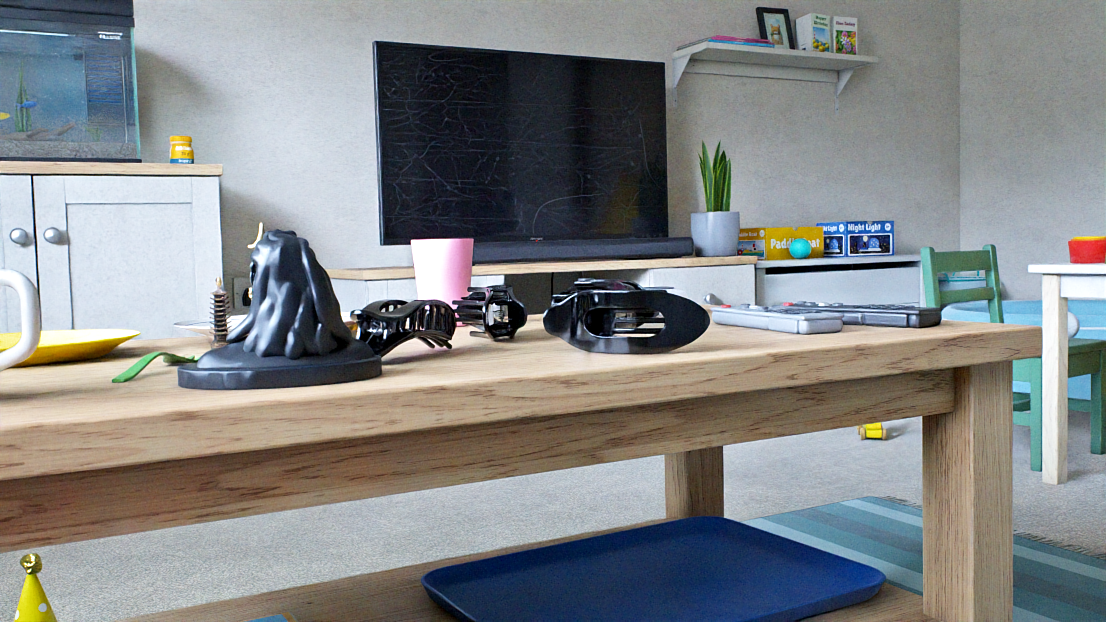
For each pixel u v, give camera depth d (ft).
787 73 11.987
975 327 3.113
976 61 13.253
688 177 11.441
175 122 8.800
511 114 9.486
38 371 2.613
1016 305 11.850
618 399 2.364
